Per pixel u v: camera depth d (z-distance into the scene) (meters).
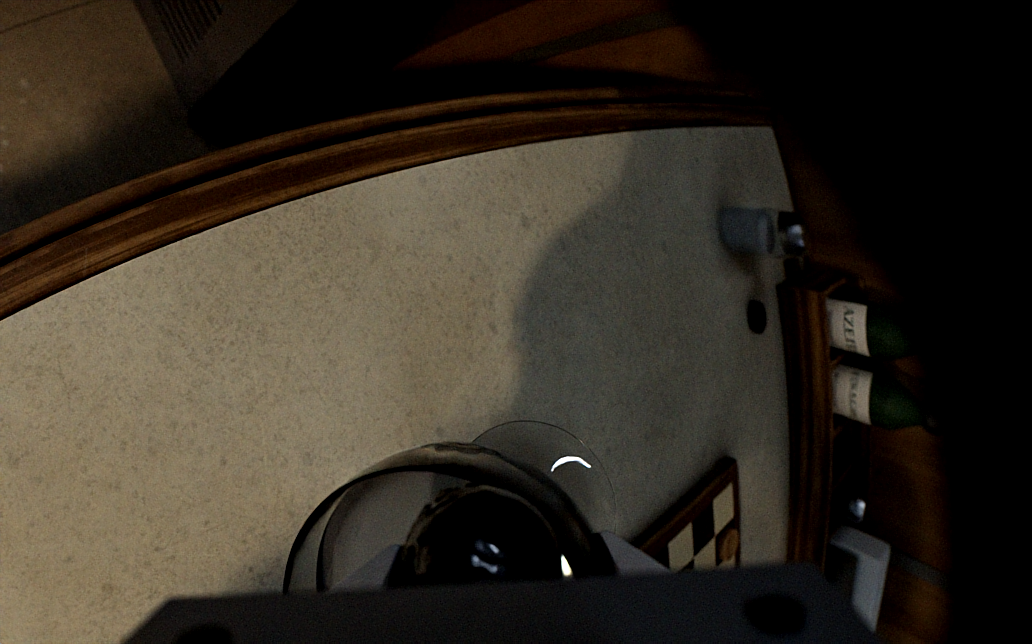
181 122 0.872
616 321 0.347
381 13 0.517
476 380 0.329
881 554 0.412
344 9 0.483
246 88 0.748
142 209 0.252
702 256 0.355
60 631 0.306
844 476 0.440
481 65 0.671
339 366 0.304
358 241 0.285
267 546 0.325
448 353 0.319
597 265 0.329
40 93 0.788
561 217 0.311
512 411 0.343
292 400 0.303
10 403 0.264
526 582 0.071
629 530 0.409
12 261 0.246
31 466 0.277
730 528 0.431
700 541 0.425
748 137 0.335
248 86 0.739
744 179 0.347
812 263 0.407
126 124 0.849
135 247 0.257
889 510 0.430
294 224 0.273
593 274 0.330
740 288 0.379
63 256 0.250
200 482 0.303
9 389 0.262
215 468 0.303
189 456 0.297
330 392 0.307
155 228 0.257
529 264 0.315
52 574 0.296
